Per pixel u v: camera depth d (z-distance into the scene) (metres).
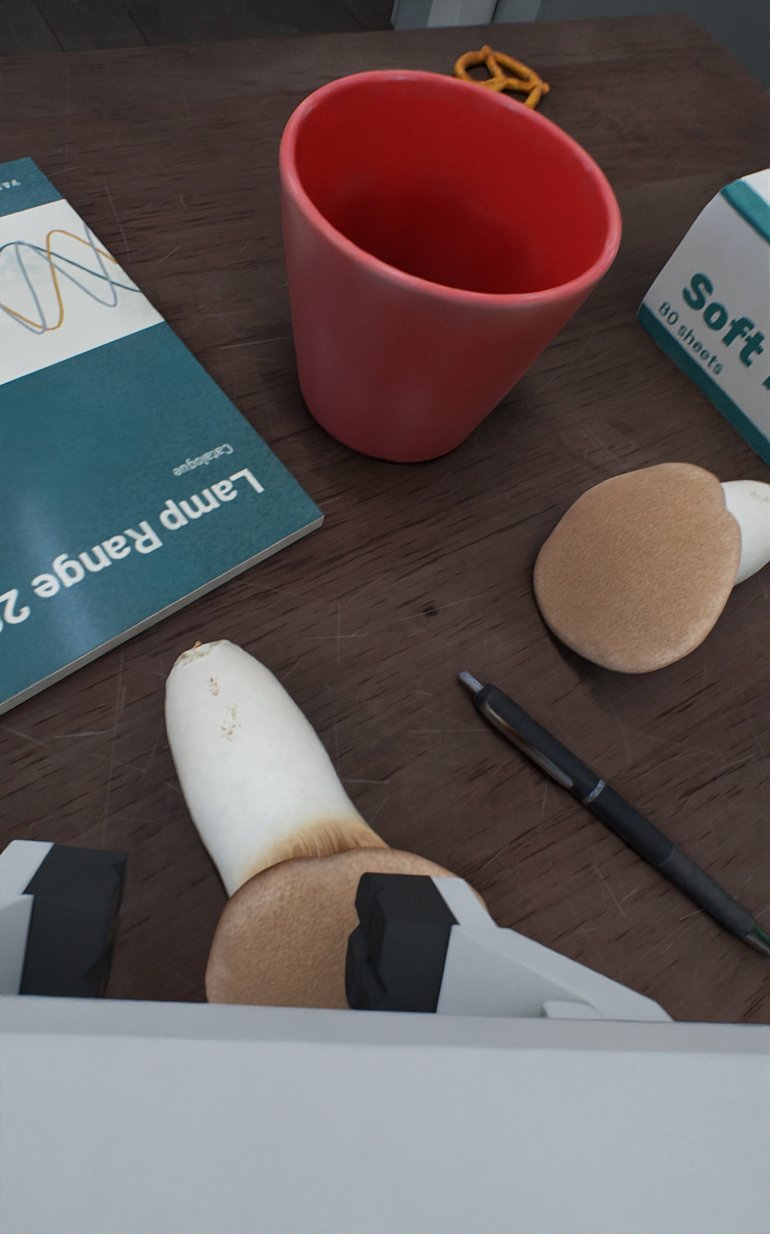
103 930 0.078
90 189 0.311
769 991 0.229
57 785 0.208
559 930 0.222
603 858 0.235
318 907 0.155
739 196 0.292
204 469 0.255
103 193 0.312
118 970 0.192
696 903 0.236
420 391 0.233
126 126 0.333
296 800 0.180
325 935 0.157
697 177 0.425
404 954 0.086
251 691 0.196
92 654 0.221
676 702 0.267
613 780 0.248
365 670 0.245
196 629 0.237
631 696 0.263
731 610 0.291
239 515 0.250
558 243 0.250
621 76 0.456
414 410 0.244
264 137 0.352
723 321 0.317
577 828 0.238
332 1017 0.050
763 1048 0.054
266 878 0.155
